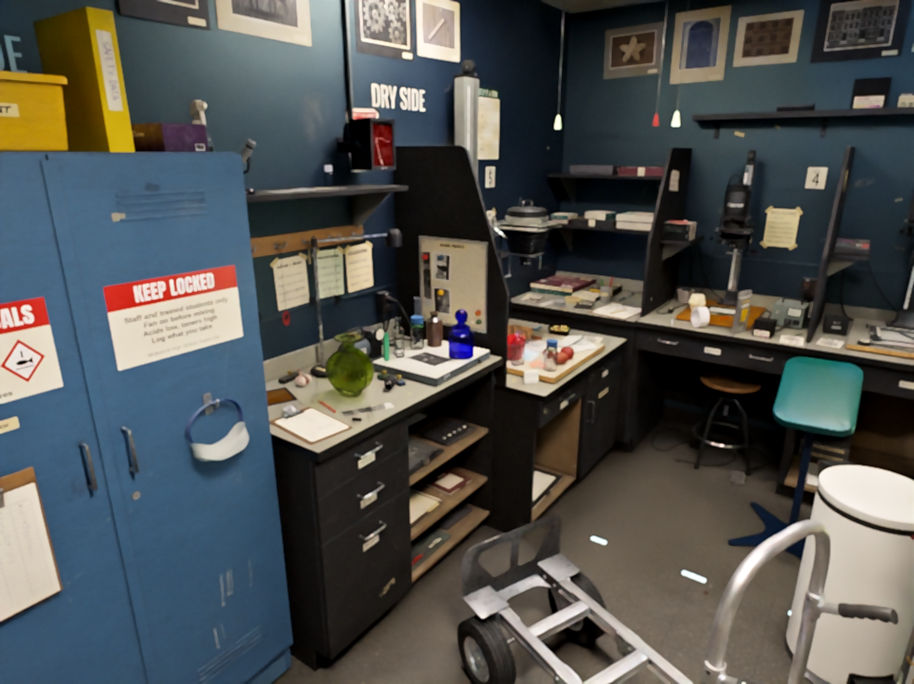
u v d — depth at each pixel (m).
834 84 3.096
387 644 2.212
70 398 1.319
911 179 3.012
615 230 3.702
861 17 2.966
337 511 1.907
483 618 1.965
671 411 4.053
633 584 2.521
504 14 3.197
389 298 2.739
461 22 2.913
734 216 3.177
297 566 1.987
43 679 1.380
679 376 3.951
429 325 2.569
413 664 2.126
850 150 2.828
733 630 2.278
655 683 2.050
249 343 1.682
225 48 1.948
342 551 1.963
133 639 1.550
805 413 2.469
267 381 2.310
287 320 2.307
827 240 2.791
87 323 1.316
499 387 2.659
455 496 2.623
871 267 3.201
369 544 2.075
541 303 3.678
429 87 2.805
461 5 2.890
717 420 3.886
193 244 1.491
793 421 2.465
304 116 2.252
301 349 2.433
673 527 2.905
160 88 1.802
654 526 2.913
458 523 2.738
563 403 2.767
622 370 3.417
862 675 1.970
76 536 1.383
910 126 2.963
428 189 2.614
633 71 3.650
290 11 2.119
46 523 1.303
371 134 2.303
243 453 1.733
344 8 2.299
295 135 2.234
